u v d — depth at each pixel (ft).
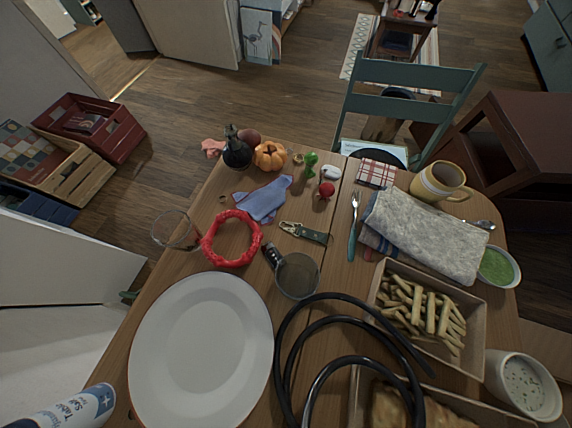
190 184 4.612
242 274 1.410
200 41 6.056
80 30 7.769
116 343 1.232
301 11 8.343
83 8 7.390
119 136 4.643
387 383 1.088
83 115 4.798
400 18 5.367
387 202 1.457
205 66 6.680
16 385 1.279
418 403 0.949
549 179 2.380
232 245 1.503
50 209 3.809
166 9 5.576
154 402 1.048
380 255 1.468
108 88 6.179
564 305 3.482
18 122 4.213
